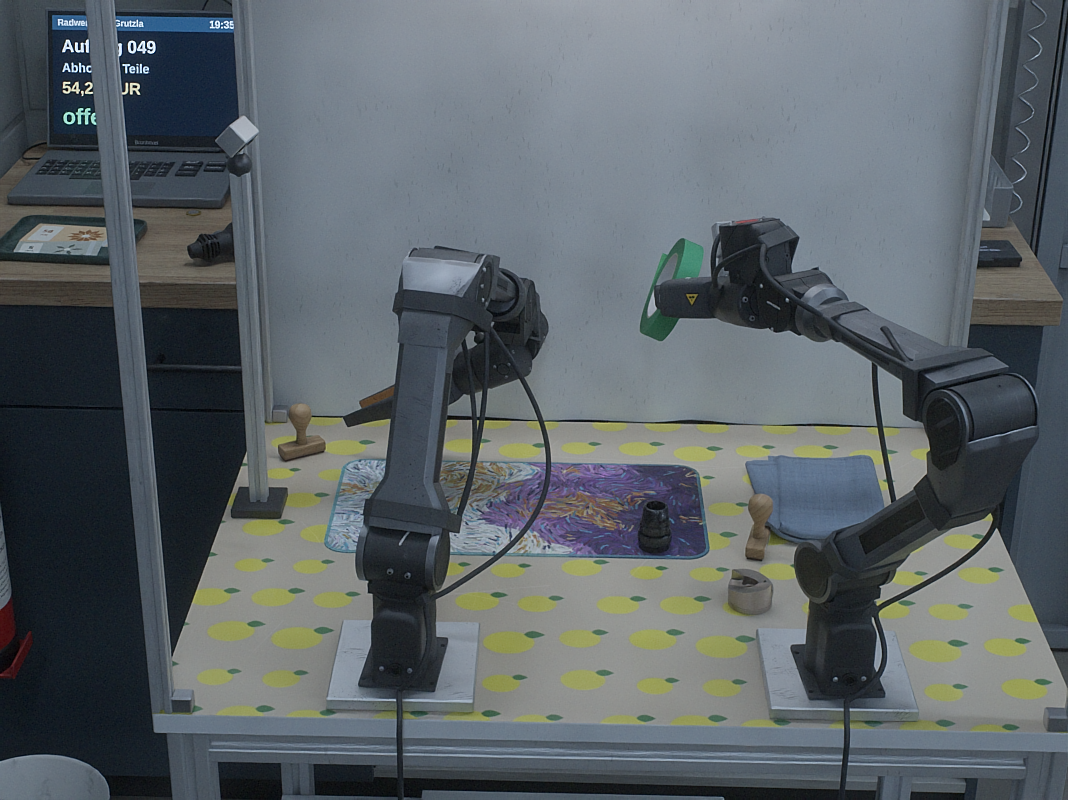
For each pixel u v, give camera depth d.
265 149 2.247
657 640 1.905
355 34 2.180
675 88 2.198
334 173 2.255
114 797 2.950
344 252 2.299
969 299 2.276
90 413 2.581
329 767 2.830
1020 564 3.307
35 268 2.500
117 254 1.575
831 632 1.755
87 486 2.631
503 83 2.201
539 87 2.198
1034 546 3.291
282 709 1.785
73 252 2.545
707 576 2.026
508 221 2.276
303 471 2.250
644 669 1.855
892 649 1.867
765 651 1.861
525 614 1.950
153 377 2.553
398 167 2.253
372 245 2.295
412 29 2.180
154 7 2.949
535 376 2.362
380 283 2.317
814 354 2.344
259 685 1.823
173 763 1.814
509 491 2.202
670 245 2.284
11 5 2.947
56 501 2.644
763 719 1.777
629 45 2.177
